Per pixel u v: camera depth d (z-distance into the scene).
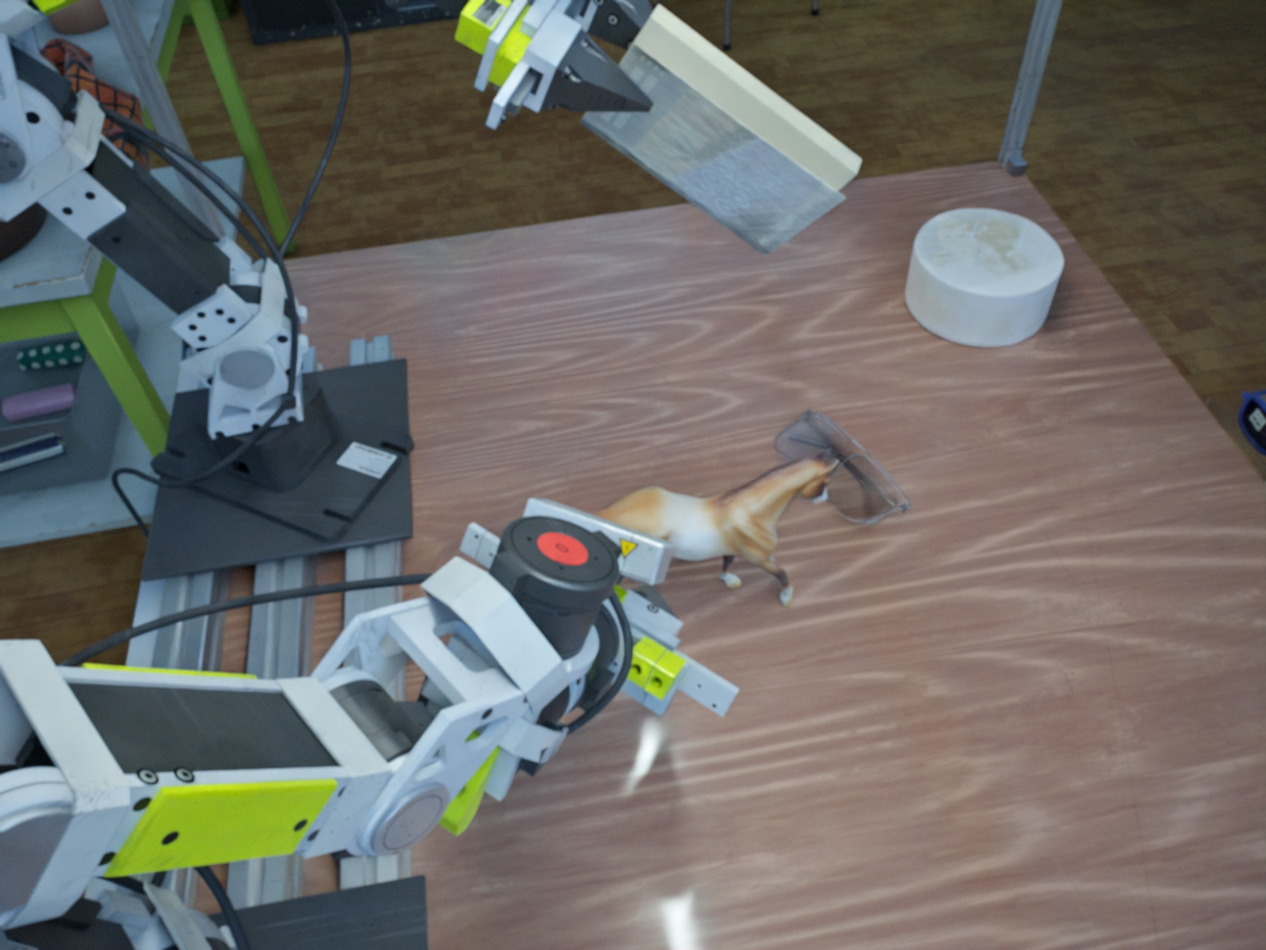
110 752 0.345
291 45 3.398
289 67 3.294
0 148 0.624
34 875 0.309
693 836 0.725
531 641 0.477
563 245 1.199
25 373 1.914
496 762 0.518
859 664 0.811
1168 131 2.811
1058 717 0.773
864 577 0.867
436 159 2.880
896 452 0.959
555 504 0.618
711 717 0.786
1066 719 0.771
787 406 1.006
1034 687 0.790
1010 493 0.920
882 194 1.239
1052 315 1.078
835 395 1.013
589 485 0.949
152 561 0.854
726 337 1.078
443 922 0.693
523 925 0.690
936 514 0.908
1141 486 0.918
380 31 3.435
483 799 0.751
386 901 0.659
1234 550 0.867
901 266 1.144
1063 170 2.706
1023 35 3.215
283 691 0.451
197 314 0.749
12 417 1.803
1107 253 2.463
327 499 0.878
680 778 0.755
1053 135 2.821
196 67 3.326
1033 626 0.827
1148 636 0.816
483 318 1.117
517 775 0.762
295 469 0.878
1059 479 0.928
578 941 0.681
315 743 0.433
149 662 0.846
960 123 2.883
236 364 0.787
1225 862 0.695
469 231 2.641
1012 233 1.064
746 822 0.730
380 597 0.827
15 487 1.719
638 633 0.616
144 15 1.758
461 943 0.684
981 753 0.757
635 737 0.778
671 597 0.862
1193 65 3.046
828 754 0.762
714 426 0.992
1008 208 1.208
